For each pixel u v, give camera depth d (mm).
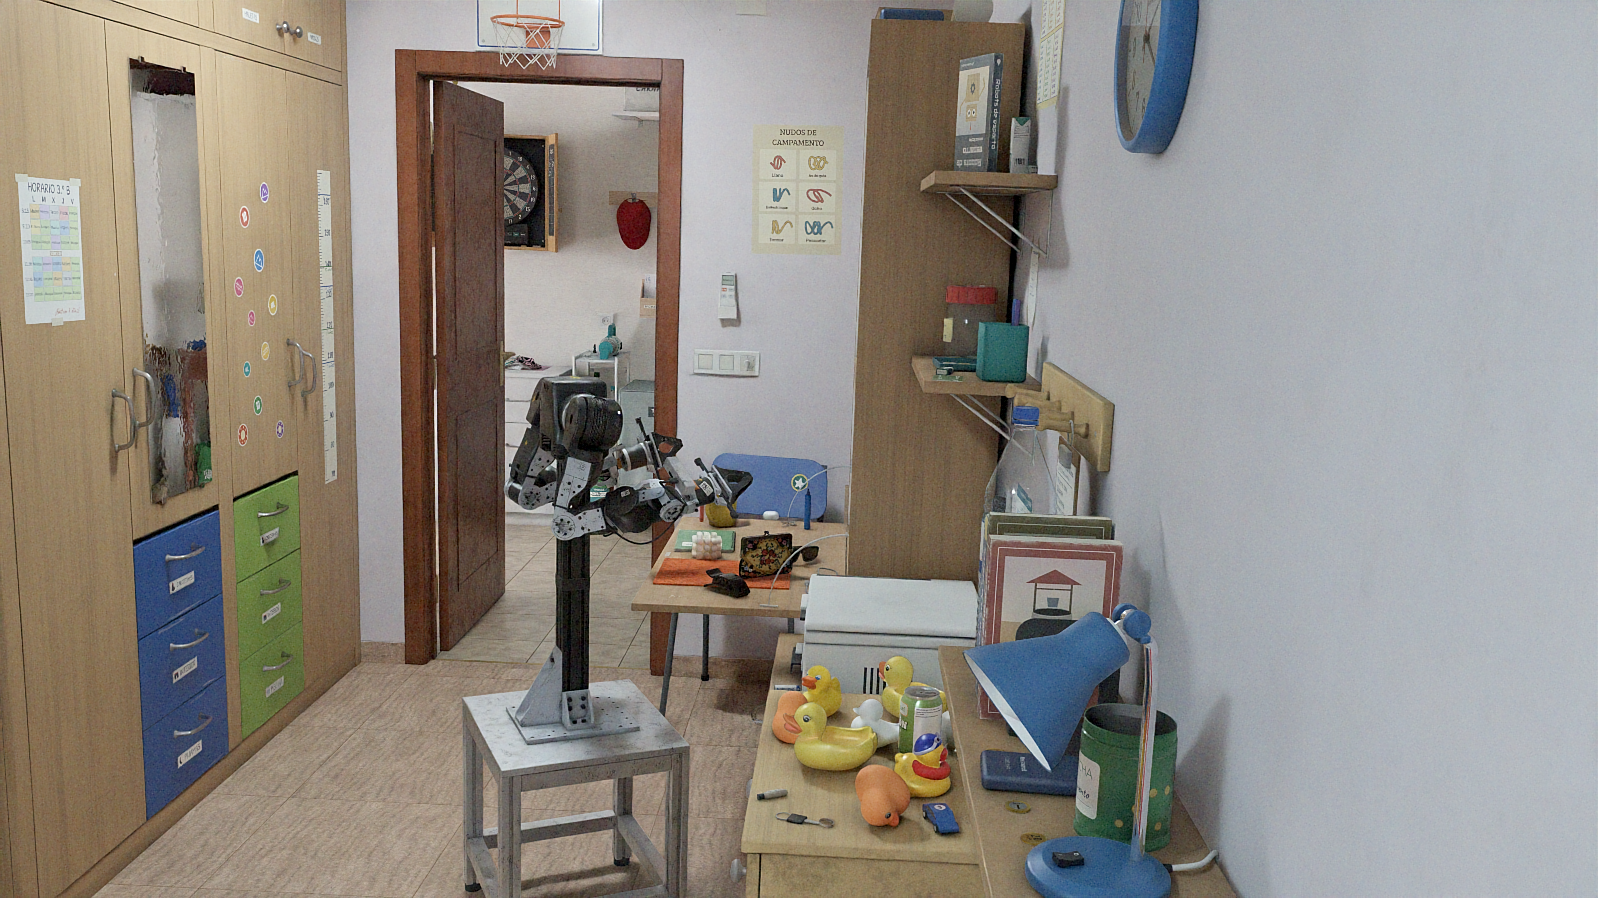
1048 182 2250
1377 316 867
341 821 3470
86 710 2987
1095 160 1908
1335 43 965
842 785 1972
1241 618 1129
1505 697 682
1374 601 852
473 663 4730
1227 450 1191
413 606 4656
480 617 5232
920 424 2817
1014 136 2532
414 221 4424
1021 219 2718
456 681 4541
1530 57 685
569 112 6894
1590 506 612
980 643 1488
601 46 4301
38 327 2751
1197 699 1255
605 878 3219
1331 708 918
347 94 4352
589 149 6923
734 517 2705
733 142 4351
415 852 3316
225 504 3612
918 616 2469
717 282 4431
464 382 4876
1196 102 1353
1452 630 743
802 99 4319
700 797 3693
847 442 4509
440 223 4560
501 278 5331
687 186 4381
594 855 3334
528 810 3573
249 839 3355
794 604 2945
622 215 6857
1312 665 957
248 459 3740
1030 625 1361
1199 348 1300
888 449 2829
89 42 2891
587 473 2690
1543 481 654
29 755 2787
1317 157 992
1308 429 986
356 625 4634
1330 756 916
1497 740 688
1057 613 1409
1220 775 1171
